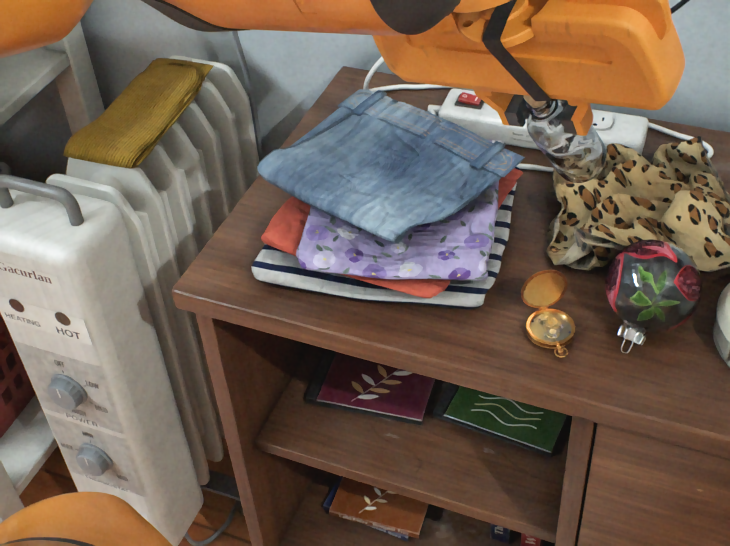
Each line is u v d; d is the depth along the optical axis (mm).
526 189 1030
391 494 1338
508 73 640
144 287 1174
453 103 1096
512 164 946
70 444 1261
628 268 836
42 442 1504
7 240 1023
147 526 467
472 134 978
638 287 827
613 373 844
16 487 1448
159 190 1183
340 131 996
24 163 1648
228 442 1127
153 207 1140
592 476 905
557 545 1003
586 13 569
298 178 931
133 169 1112
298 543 1316
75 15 308
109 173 1131
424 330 894
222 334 1011
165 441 1263
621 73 589
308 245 899
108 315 1074
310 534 1325
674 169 997
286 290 943
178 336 1291
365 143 980
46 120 1554
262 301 935
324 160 958
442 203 911
